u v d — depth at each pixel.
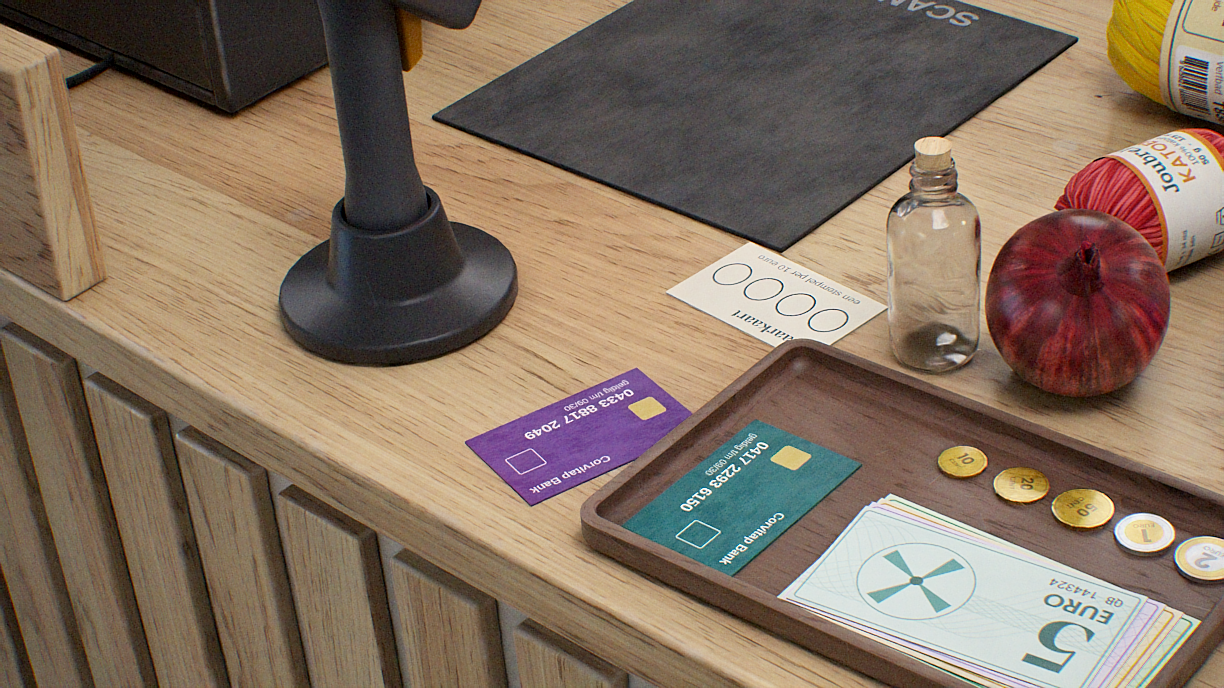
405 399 1.011
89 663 1.309
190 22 1.217
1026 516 0.903
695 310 1.050
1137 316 0.934
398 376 1.026
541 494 0.946
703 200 1.123
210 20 1.202
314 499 1.043
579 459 0.964
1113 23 1.148
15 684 1.416
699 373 1.009
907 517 0.905
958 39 1.241
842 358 0.983
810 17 1.275
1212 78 1.107
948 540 0.890
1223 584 0.858
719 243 1.095
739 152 1.158
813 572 0.881
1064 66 1.214
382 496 0.967
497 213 1.134
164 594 1.189
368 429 0.995
